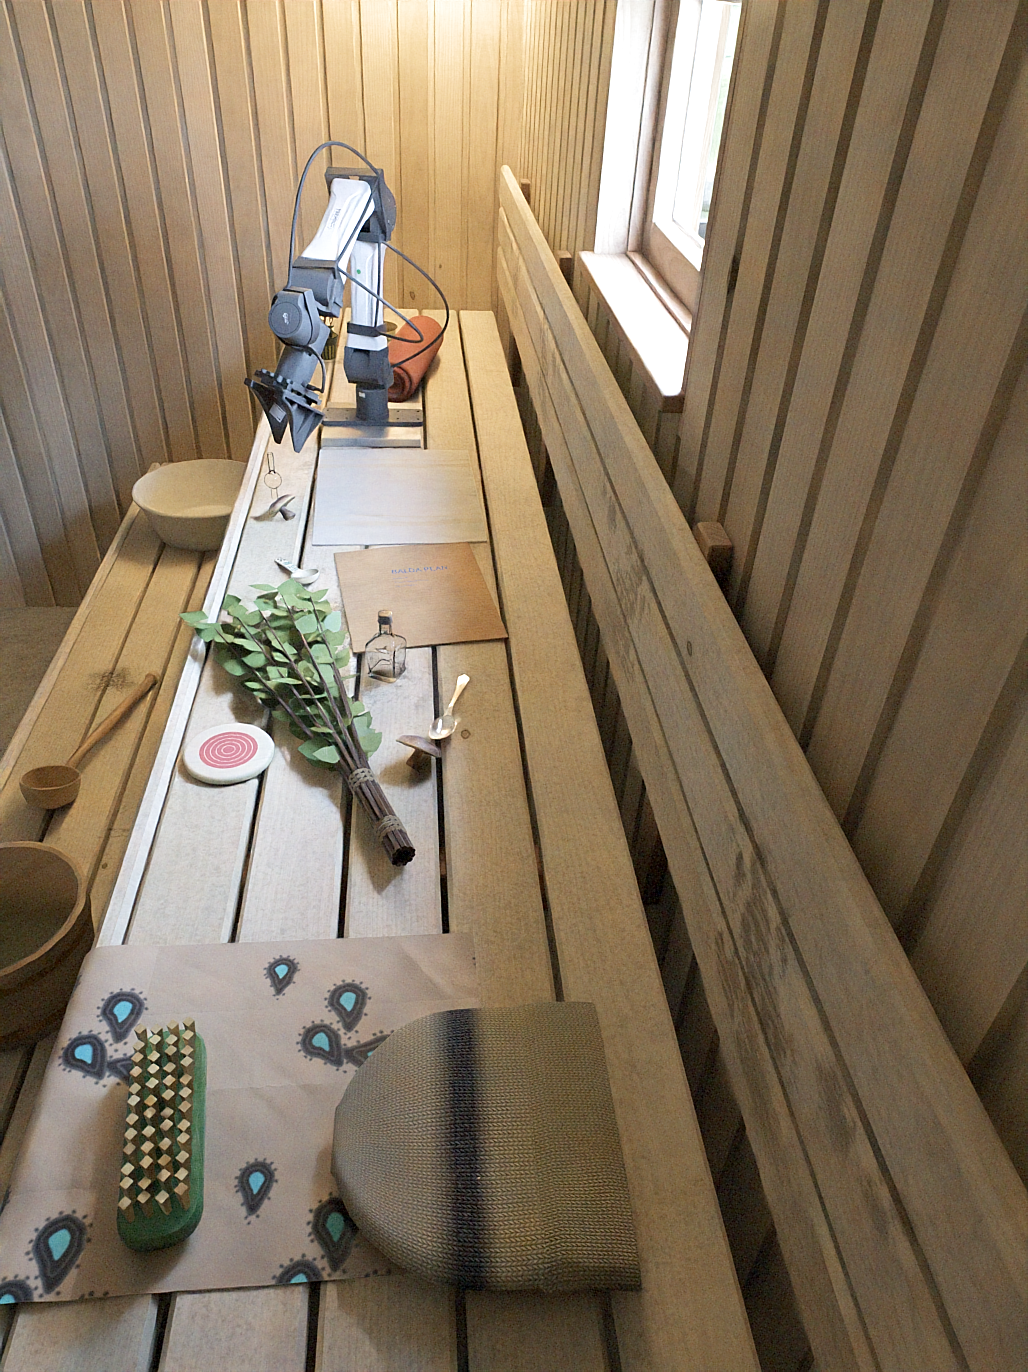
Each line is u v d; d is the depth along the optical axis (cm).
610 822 106.9
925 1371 44.5
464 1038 81.1
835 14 61.9
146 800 106.4
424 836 103.8
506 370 225.6
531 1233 69.0
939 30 51.1
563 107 170.3
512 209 212.2
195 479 257.0
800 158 67.5
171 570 233.0
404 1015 85.9
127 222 245.3
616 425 107.5
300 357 155.6
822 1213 56.8
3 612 304.4
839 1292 53.9
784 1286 73.7
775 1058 62.2
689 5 122.1
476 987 88.6
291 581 133.8
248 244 250.0
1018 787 44.0
